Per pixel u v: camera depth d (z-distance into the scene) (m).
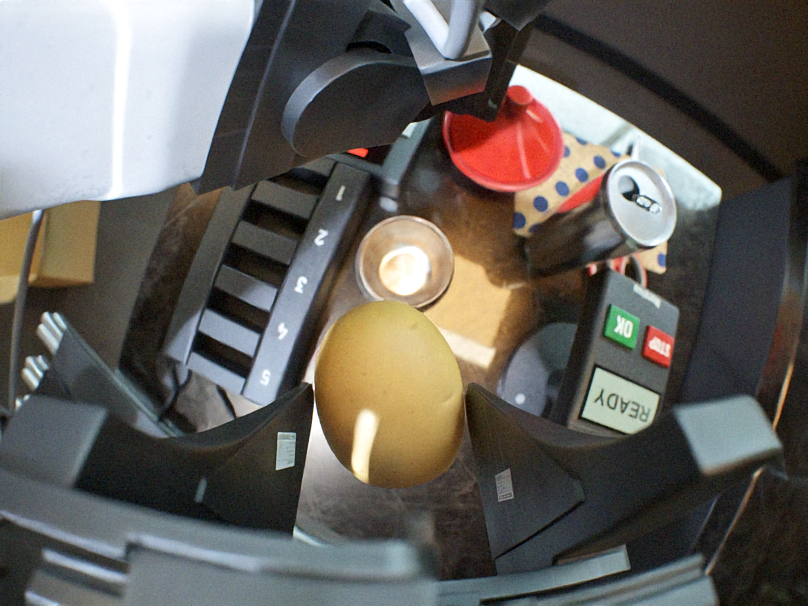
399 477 0.135
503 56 0.189
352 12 0.060
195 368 0.287
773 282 0.247
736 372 0.268
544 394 0.329
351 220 0.301
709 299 0.341
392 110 0.102
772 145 0.967
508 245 0.344
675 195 0.349
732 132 1.047
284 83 0.069
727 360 0.285
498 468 0.106
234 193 0.290
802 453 0.204
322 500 0.336
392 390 0.125
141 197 1.100
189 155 0.070
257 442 0.086
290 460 0.112
